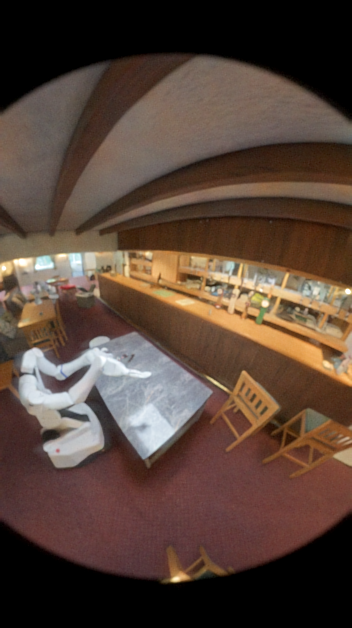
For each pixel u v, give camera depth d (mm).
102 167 428
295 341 1385
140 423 927
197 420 1530
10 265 3237
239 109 139
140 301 3117
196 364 2342
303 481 720
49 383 1762
